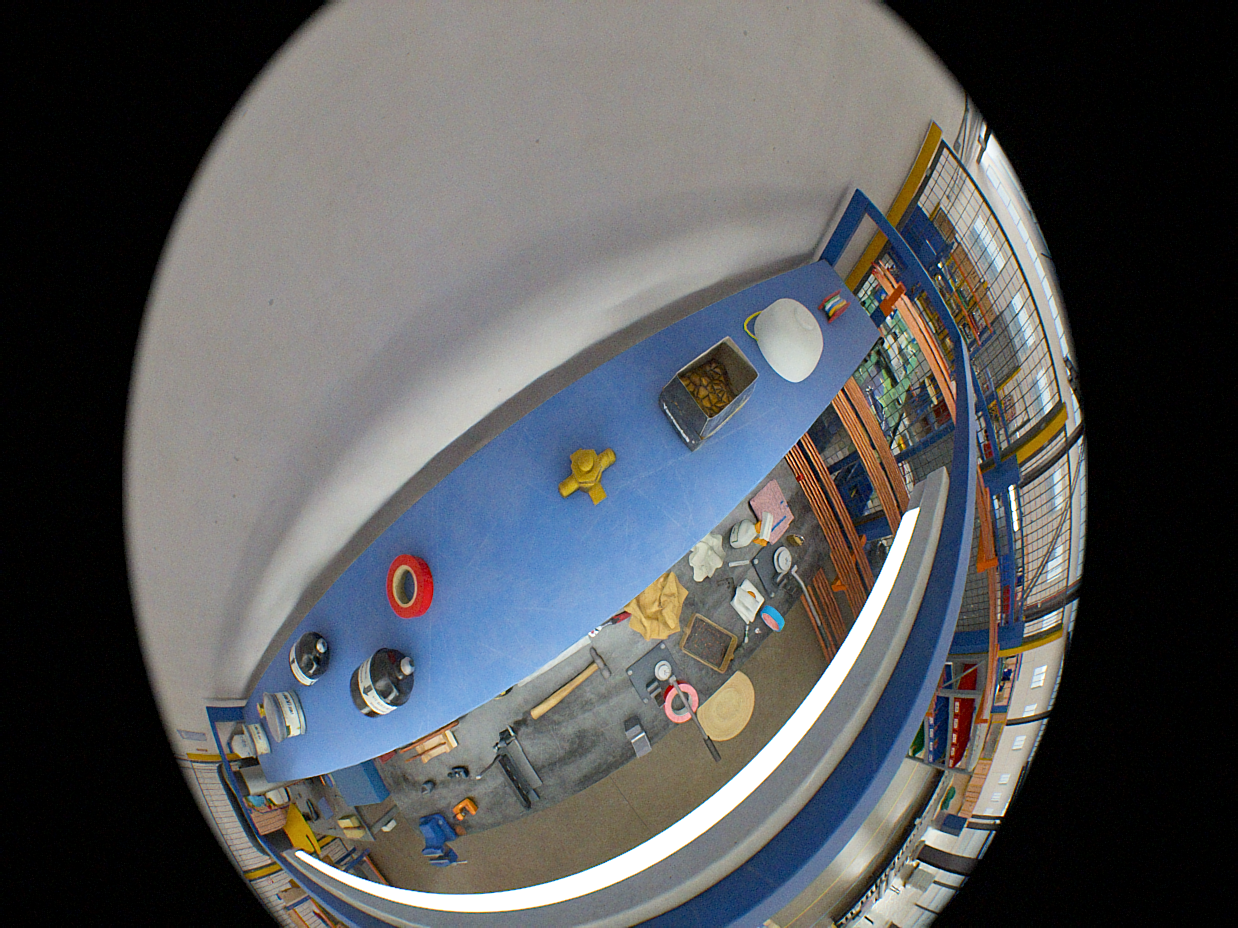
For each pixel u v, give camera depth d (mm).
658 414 313
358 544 309
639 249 261
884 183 265
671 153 171
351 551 305
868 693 88
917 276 223
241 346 51
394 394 208
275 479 136
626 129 138
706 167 196
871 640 113
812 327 284
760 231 326
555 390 383
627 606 824
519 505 287
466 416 304
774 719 1418
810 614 1461
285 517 167
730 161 195
